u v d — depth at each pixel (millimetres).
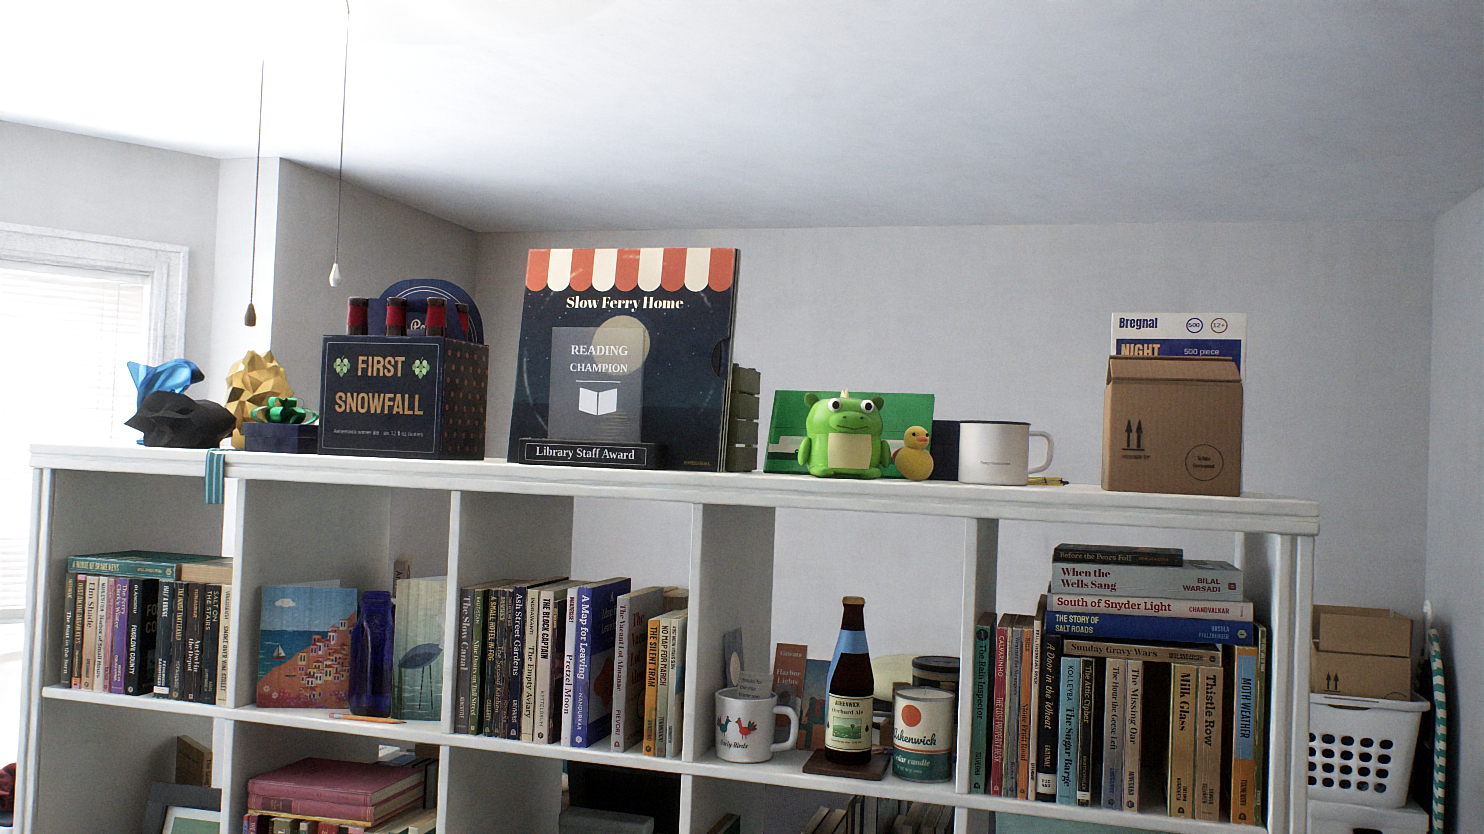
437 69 2747
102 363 3575
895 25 2348
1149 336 1592
